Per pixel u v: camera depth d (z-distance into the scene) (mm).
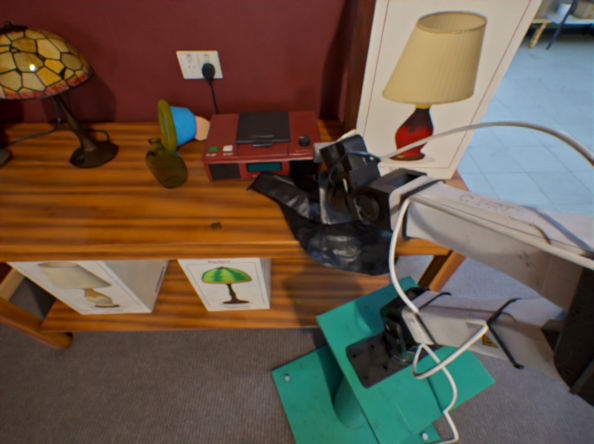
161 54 822
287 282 1195
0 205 700
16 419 1043
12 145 869
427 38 515
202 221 663
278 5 739
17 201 709
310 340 1224
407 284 624
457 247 289
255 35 790
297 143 722
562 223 223
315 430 1008
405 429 455
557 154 2087
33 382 1123
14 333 1249
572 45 3575
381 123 644
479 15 486
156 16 753
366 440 989
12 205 700
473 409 1058
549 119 2410
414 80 571
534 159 2049
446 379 501
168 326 1075
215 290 989
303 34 790
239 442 997
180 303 1136
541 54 3380
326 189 522
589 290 184
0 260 712
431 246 697
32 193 728
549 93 2723
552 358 241
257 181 669
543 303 273
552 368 245
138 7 737
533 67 3129
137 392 1098
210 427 1025
